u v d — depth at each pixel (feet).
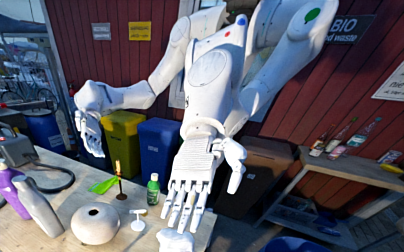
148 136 5.861
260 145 4.664
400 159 4.424
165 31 5.239
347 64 3.930
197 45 0.874
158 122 5.905
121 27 5.769
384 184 3.686
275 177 4.650
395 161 4.490
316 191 5.856
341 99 4.301
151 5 5.030
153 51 5.730
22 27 24.447
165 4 4.861
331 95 4.343
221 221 6.379
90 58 7.023
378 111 4.123
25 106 7.932
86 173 2.924
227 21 1.820
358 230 6.425
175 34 2.052
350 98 4.217
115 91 2.136
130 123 6.078
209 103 0.770
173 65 2.265
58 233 1.820
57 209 2.194
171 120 6.319
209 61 0.774
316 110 4.645
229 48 0.801
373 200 5.133
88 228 1.497
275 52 1.458
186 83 0.832
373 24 3.471
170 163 6.809
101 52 6.639
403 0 3.177
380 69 3.752
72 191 2.508
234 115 1.420
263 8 1.468
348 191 5.402
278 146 4.684
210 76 0.760
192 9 4.661
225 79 0.746
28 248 1.728
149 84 2.601
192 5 4.601
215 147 0.806
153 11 5.089
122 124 6.039
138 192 2.582
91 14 5.987
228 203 6.067
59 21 6.721
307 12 1.277
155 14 5.109
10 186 1.662
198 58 0.812
